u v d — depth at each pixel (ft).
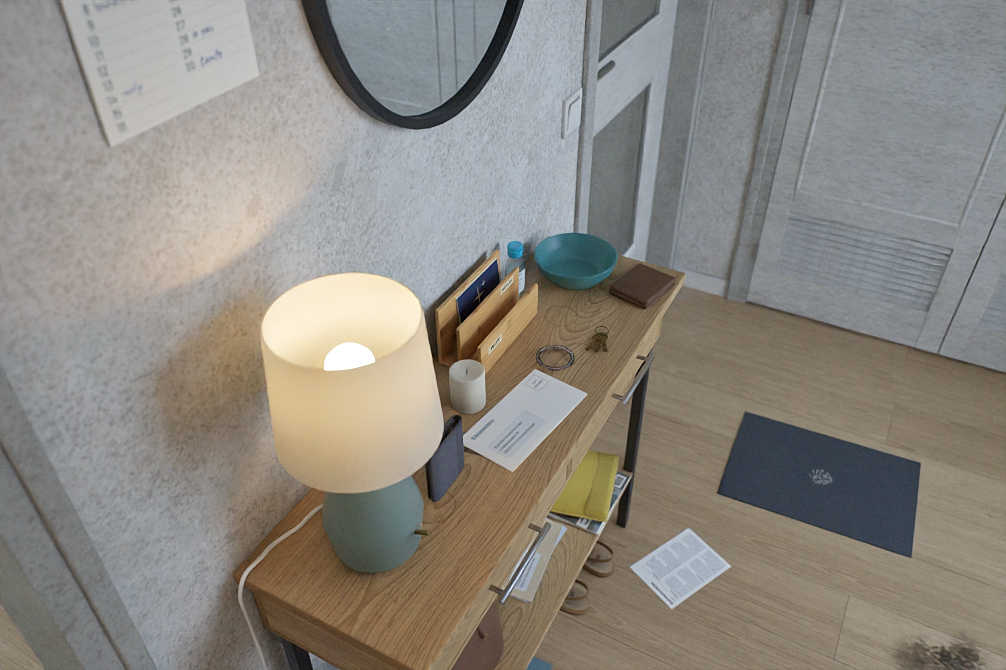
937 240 8.172
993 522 7.134
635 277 5.373
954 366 8.756
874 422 8.100
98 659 3.065
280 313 3.133
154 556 3.207
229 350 3.235
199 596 3.539
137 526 3.073
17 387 2.449
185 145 2.737
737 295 9.647
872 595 6.569
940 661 6.126
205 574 3.530
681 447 7.848
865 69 7.614
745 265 9.371
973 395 8.399
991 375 8.639
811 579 6.687
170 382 3.001
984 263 8.079
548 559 5.963
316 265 3.574
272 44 2.953
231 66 2.790
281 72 3.035
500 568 3.757
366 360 3.089
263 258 3.252
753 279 9.423
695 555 6.871
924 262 8.359
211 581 3.582
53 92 2.275
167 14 2.505
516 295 5.136
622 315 5.158
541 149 5.370
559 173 5.775
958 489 7.425
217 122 2.831
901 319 8.825
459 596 3.572
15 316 2.374
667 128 8.700
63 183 2.383
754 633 6.310
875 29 7.391
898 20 7.265
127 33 2.403
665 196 9.169
